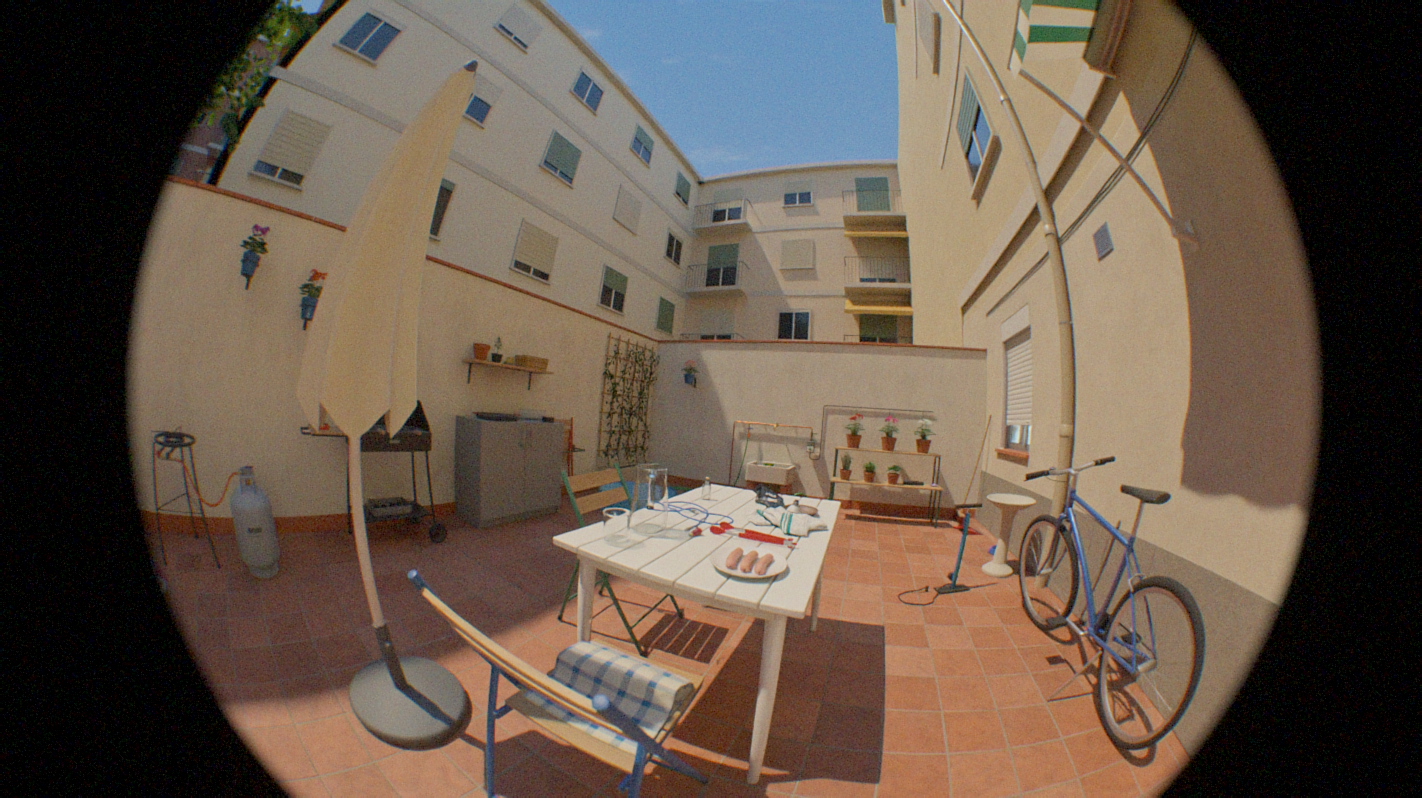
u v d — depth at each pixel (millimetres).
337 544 1296
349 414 566
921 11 3092
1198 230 444
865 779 609
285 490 1098
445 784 346
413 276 757
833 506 1564
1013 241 2734
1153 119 447
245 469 641
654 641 1425
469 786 385
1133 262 1002
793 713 980
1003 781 401
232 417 726
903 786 541
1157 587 447
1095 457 1434
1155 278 839
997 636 1280
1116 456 1214
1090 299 1510
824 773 664
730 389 4978
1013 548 2392
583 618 903
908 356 4150
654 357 5422
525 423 2765
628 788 354
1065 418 1758
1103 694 477
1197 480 539
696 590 733
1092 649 849
